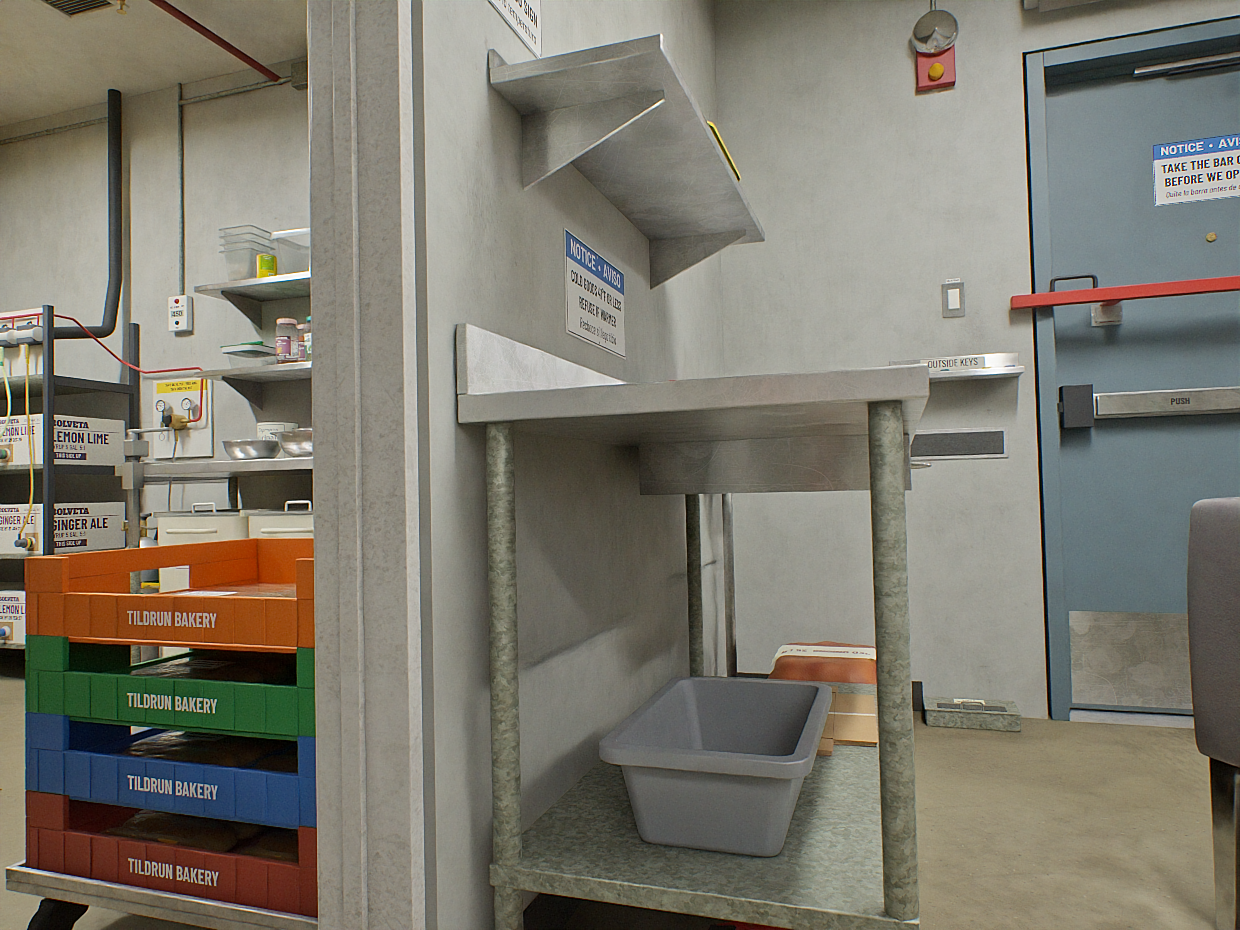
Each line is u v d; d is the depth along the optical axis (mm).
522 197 1395
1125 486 2688
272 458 3162
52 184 4121
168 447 3825
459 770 1138
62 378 3543
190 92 3848
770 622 2937
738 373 2993
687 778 1157
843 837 1204
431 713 1082
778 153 2964
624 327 1895
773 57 2978
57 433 3556
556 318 1520
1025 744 2397
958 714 2572
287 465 2892
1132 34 2621
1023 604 2678
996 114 2736
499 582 1150
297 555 1905
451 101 1176
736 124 3016
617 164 1612
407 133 1065
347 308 1055
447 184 1158
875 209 2853
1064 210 2763
